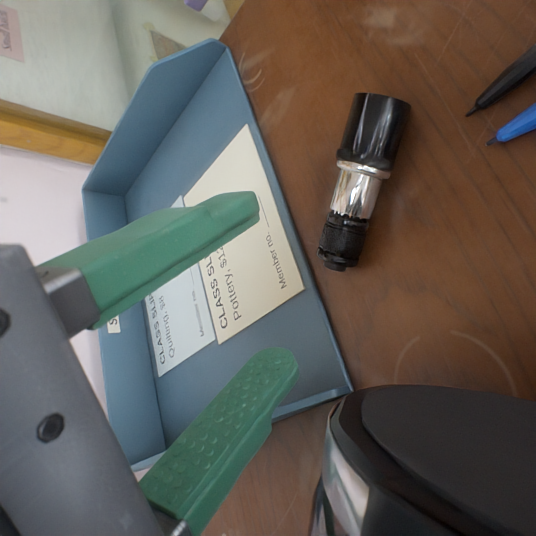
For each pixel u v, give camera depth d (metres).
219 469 0.124
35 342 0.065
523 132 0.179
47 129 0.456
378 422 0.109
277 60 0.313
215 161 0.354
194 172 0.381
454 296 0.202
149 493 0.118
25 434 0.064
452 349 0.200
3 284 0.061
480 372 0.190
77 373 0.072
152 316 0.418
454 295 0.202
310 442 0.262
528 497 0.079
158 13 0.816
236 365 0.315
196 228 0.113
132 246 0.096
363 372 0.237
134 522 0.082
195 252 0.113
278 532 0.276
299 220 0.283
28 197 0.455
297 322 0.271
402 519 0.071
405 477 0.083
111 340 0.398
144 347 0.417
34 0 0.599
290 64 0.302
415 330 0.215
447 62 0.213
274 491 0.282
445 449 0.097
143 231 0.106
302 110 0.289
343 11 0.268
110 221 0.467
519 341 0.179
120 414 0.369
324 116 0.273
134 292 0.097
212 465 0.122
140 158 0.446
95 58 0.623
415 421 0.115
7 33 0.532
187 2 0.465
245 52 0.344
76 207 0.488
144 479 0.122
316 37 0.284
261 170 0.307
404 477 0.083
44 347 0.067
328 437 0.108
